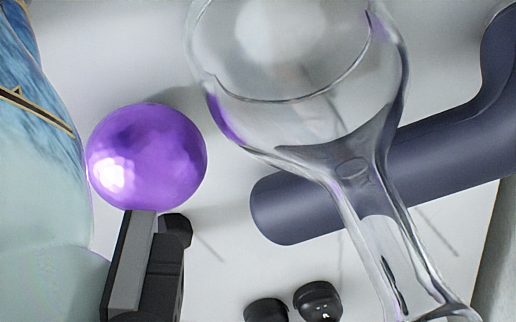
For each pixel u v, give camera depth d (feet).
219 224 1.377
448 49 1.247
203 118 1.229
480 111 1.129
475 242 1.554
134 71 1.151
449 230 1.515
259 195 1.271
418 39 1.222
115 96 1.171
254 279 1.485
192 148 1.117
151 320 0.612
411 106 1.303
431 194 1.180
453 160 1.139
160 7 1.097
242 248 1.426
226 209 1.359
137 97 1.180
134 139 1.092
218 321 1.538
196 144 1.126
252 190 1.288
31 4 1.054
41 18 1.069
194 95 1.199
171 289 0.663
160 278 0.672
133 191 1.100
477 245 1.561
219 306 1.511
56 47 1.101
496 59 1.139
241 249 1.428
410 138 1.170
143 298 0.654
